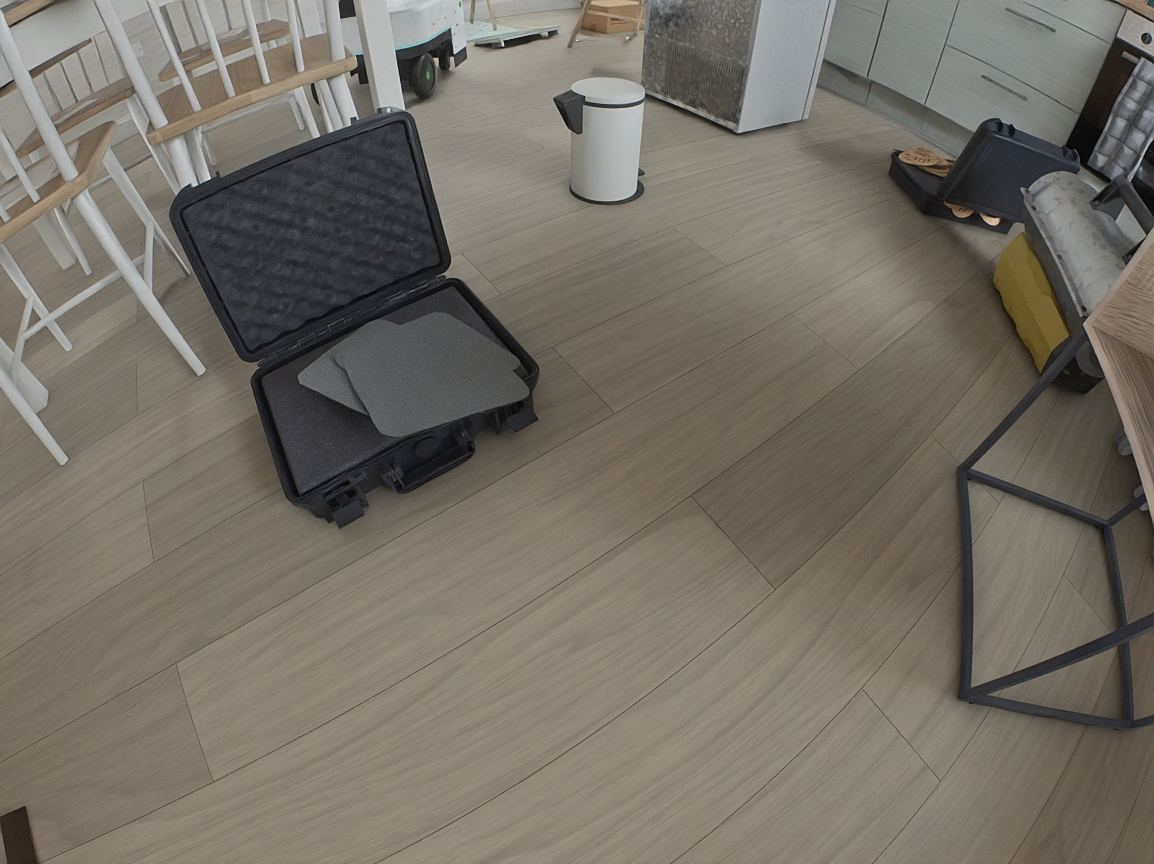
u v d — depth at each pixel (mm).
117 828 412
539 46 2213
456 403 672
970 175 1048
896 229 1204
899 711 539
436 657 597
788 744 529
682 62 1472
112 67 1674
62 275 1166
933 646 585
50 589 599
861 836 452
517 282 1010
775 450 778
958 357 915
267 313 754
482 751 532
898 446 782
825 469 757
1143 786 398
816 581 652
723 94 1431
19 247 1361
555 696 573
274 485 735
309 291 783
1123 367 406
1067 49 987
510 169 1312
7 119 1427
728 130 1530
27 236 1412
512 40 2318
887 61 1613
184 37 1829
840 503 722
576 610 636
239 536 682
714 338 920
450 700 567
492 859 458
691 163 1352
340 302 821
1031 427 809
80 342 959
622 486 741
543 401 831
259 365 776
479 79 1856
